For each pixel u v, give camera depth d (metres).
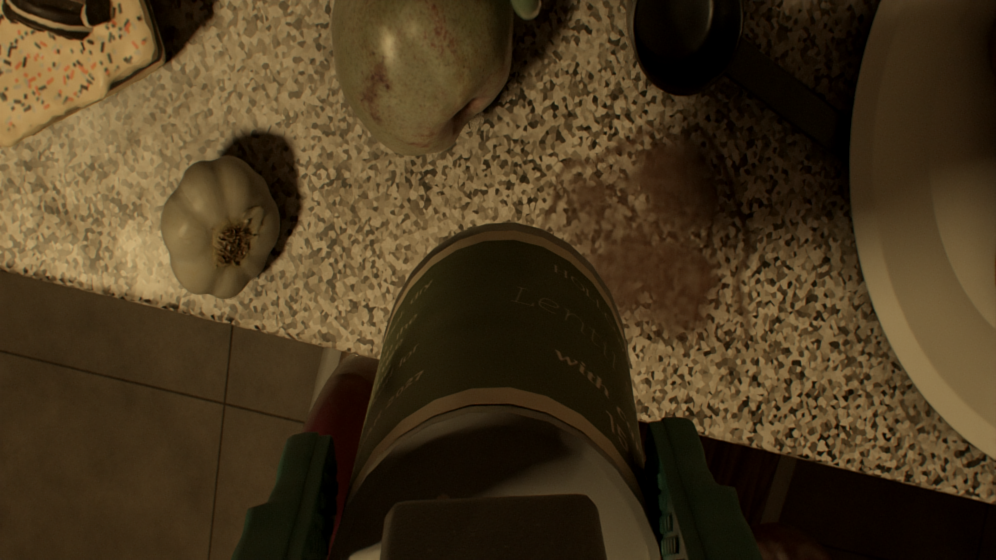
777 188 0.539
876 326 0.546
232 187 0.518
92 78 0.508
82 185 0.558
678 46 0.529
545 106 0.540
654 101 0.536
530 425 0.270
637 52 0.502
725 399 0.555
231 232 0.522
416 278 0.371
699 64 0.523
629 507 0.274
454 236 0.375
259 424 1.532
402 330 0.341
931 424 0.551
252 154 0.551
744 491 1.307
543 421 0.269
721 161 0.538
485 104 0.506
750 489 1.307
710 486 0.265
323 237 0.555
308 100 0.545
